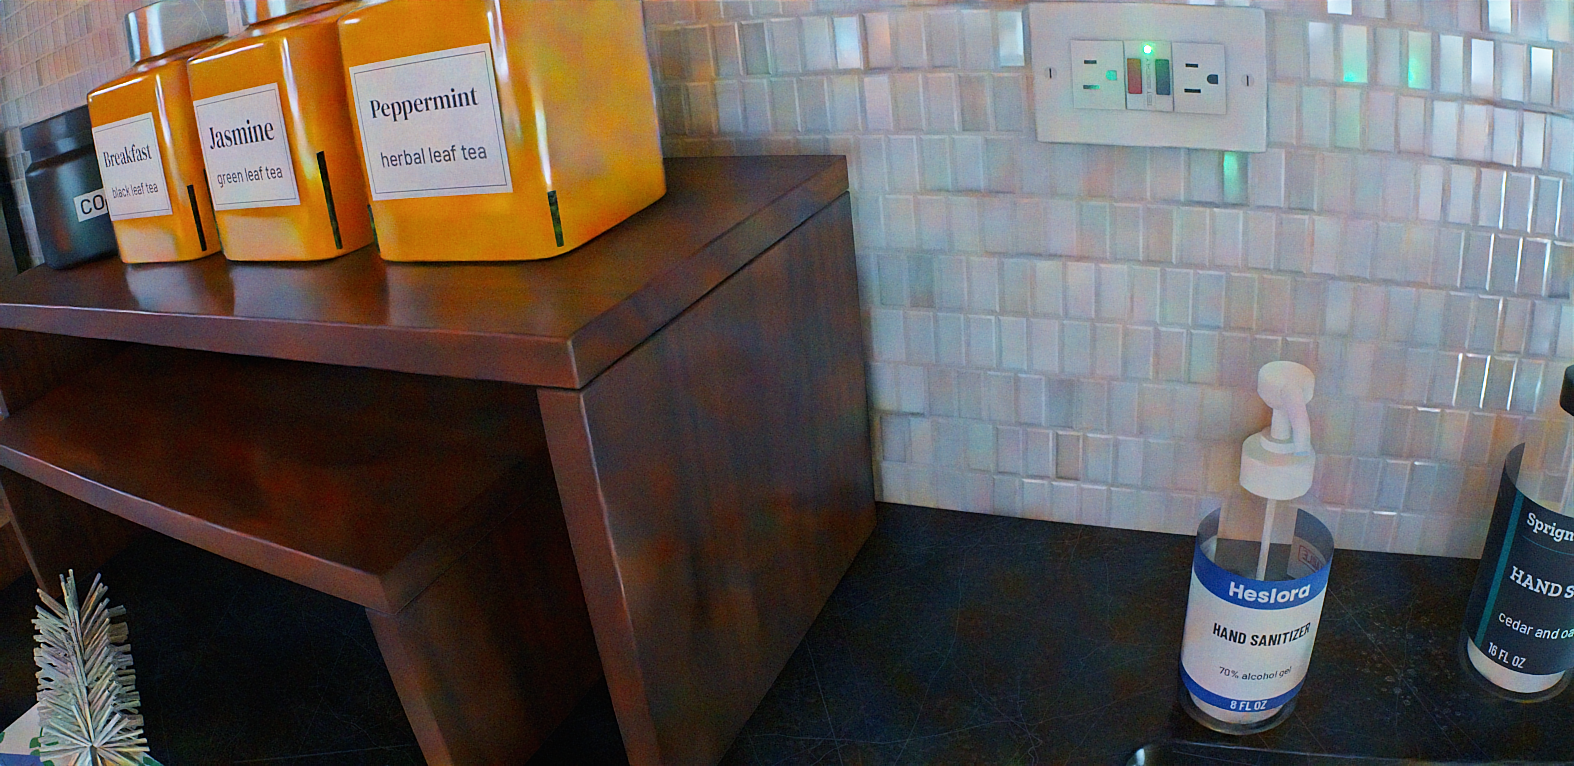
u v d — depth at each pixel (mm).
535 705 443
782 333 456
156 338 423
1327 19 406
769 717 456
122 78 464
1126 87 456
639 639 364
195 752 443
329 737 457
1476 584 392
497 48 359
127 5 732
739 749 438
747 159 521
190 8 477
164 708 476
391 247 417
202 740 452
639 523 359
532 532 436
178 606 570
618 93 417
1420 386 454
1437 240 423
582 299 345
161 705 478
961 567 547
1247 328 485
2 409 569
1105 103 463
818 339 493
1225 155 455
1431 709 382
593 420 329
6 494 543
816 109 533
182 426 502
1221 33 427
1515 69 371
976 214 522
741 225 412
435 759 395
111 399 557
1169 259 489
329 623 548
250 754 444
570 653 467
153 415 522
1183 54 437
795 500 483
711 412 402
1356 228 440
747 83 543
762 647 462
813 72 525
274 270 445
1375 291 448
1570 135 368
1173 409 520
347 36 382
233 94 424
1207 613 389
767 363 444
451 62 367
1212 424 514
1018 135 496
